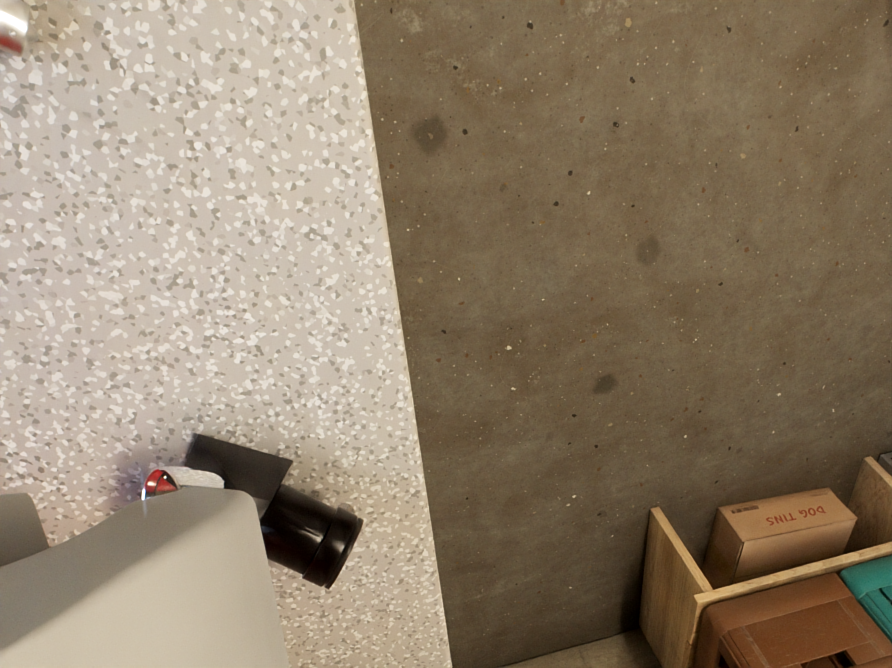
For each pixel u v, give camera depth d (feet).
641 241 4.570
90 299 1.051
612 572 6.371
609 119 4.065
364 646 1.652
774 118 4.361
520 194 4.160
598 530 6.002
